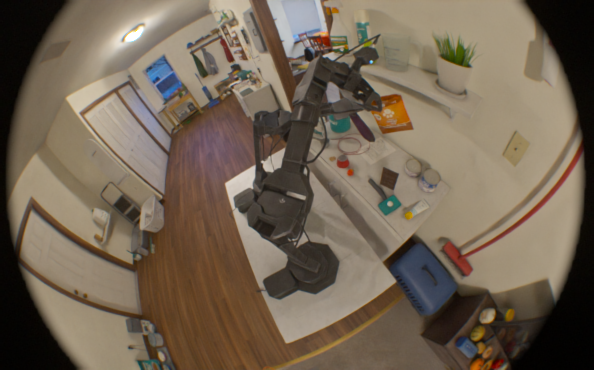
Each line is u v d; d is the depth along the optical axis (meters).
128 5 0.458
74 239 0.867
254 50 1.827
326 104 0.531
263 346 1.012
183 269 1.644
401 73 0.451
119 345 0.577
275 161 1.028
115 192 1.844
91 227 1.275
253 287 1.378
